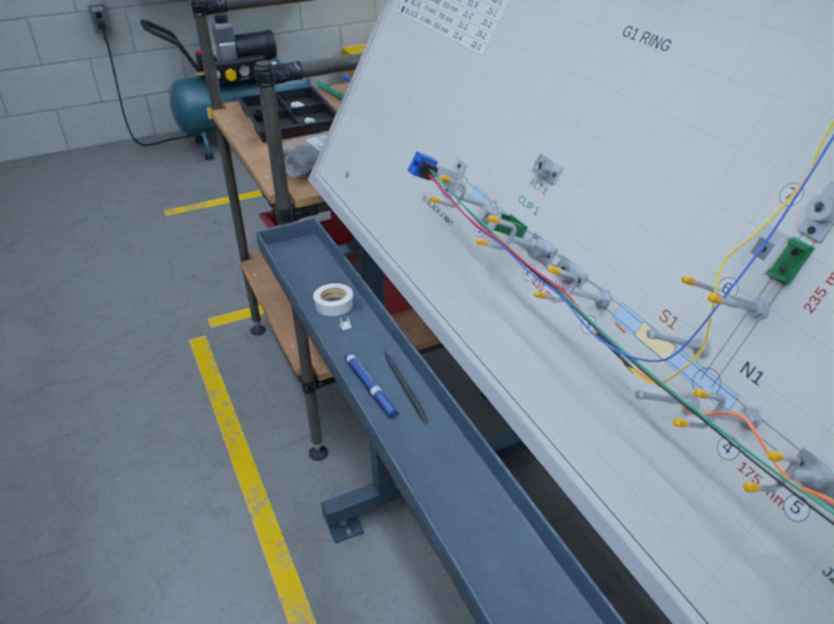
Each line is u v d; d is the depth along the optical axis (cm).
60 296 243.8
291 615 146.8
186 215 290.1
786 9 61.6
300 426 191.2
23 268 259.0
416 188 101.9
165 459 182.4
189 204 298.0
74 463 181.8
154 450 185.0
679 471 61.6
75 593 151.8
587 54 79.7
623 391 67.7
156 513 168.6
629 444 66.1
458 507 79.2
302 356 162.9
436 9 106.4
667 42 71.1
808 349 55.0
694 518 59.8
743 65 63.9
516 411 78.3
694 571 58.9
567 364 73.8
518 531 76.5
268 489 173.9
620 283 70.3
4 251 269.2
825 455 52.6
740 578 55.9
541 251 78.4
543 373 76.2
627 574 153.2
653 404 64.9
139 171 325.7
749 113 62.6
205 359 214.8
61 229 282.4
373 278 129.9
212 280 250.3
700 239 64.1
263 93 128.2
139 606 149.1
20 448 186.4
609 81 76.3
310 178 129.3
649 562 62.3
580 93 79.4
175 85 321.5
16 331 228.0
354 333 105.4
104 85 338.6
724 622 56.2
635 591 149.9
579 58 80.5
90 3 319.0
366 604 148.6
